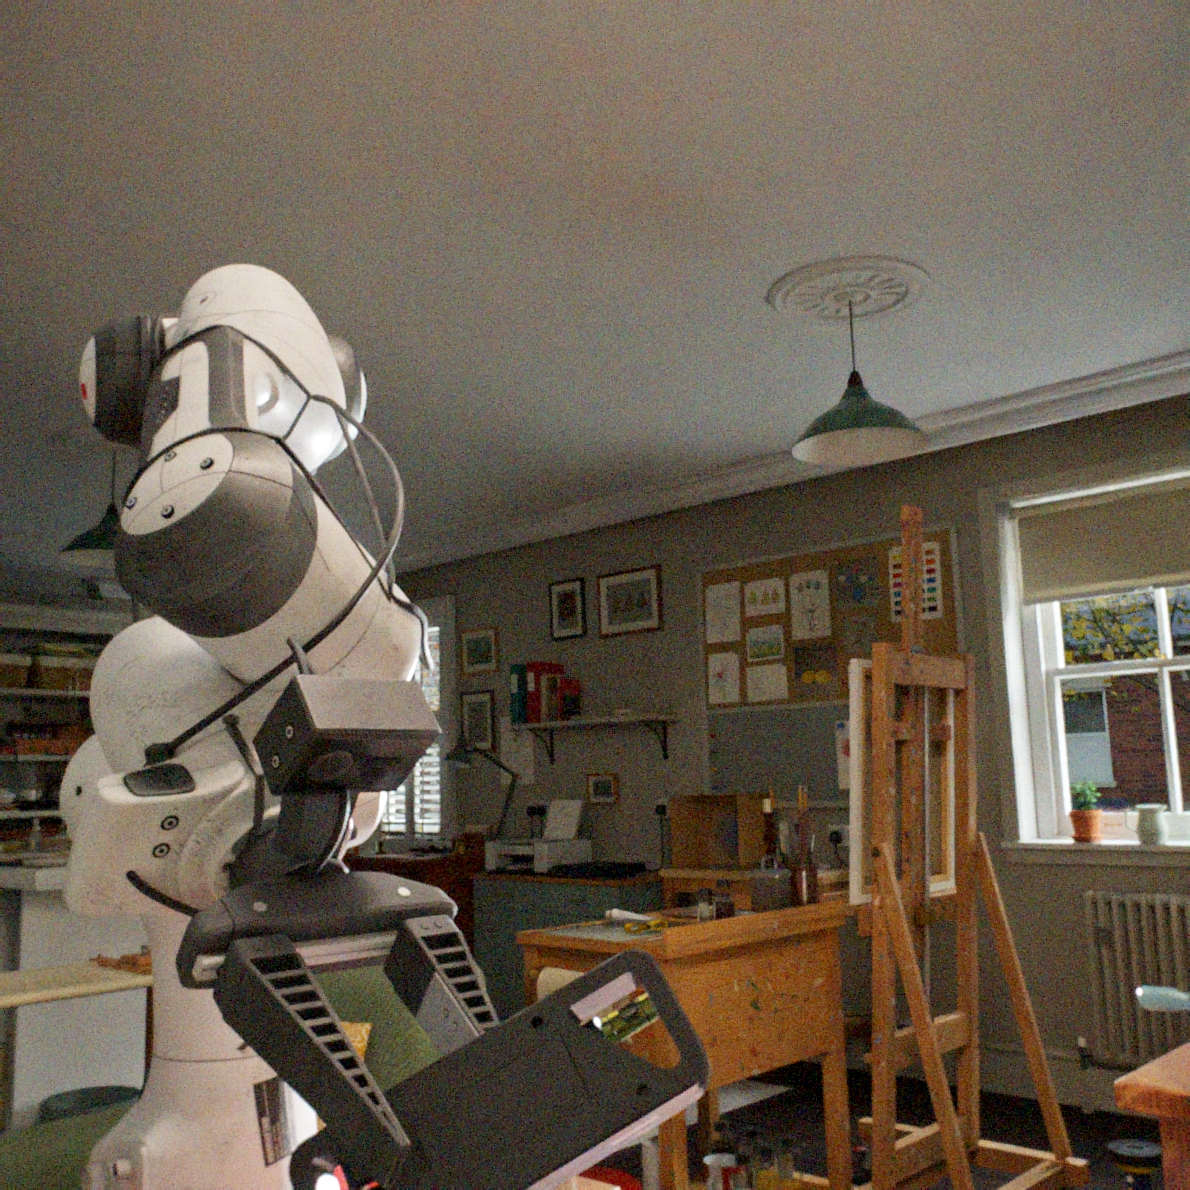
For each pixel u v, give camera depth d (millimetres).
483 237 2770
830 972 2753
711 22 2006
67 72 2096
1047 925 4167
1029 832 4296
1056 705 4371
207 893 562
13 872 3334
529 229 2736
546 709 5777
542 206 2629
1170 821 4060
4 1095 3409
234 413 612
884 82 2193
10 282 2943
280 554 557
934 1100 2692
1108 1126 3775
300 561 569
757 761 5070
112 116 2236
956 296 3186
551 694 5783
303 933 514
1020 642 4444
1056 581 4343
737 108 2265
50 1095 3326
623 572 5700
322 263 2884
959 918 3171
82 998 3422
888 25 2027
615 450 4575
